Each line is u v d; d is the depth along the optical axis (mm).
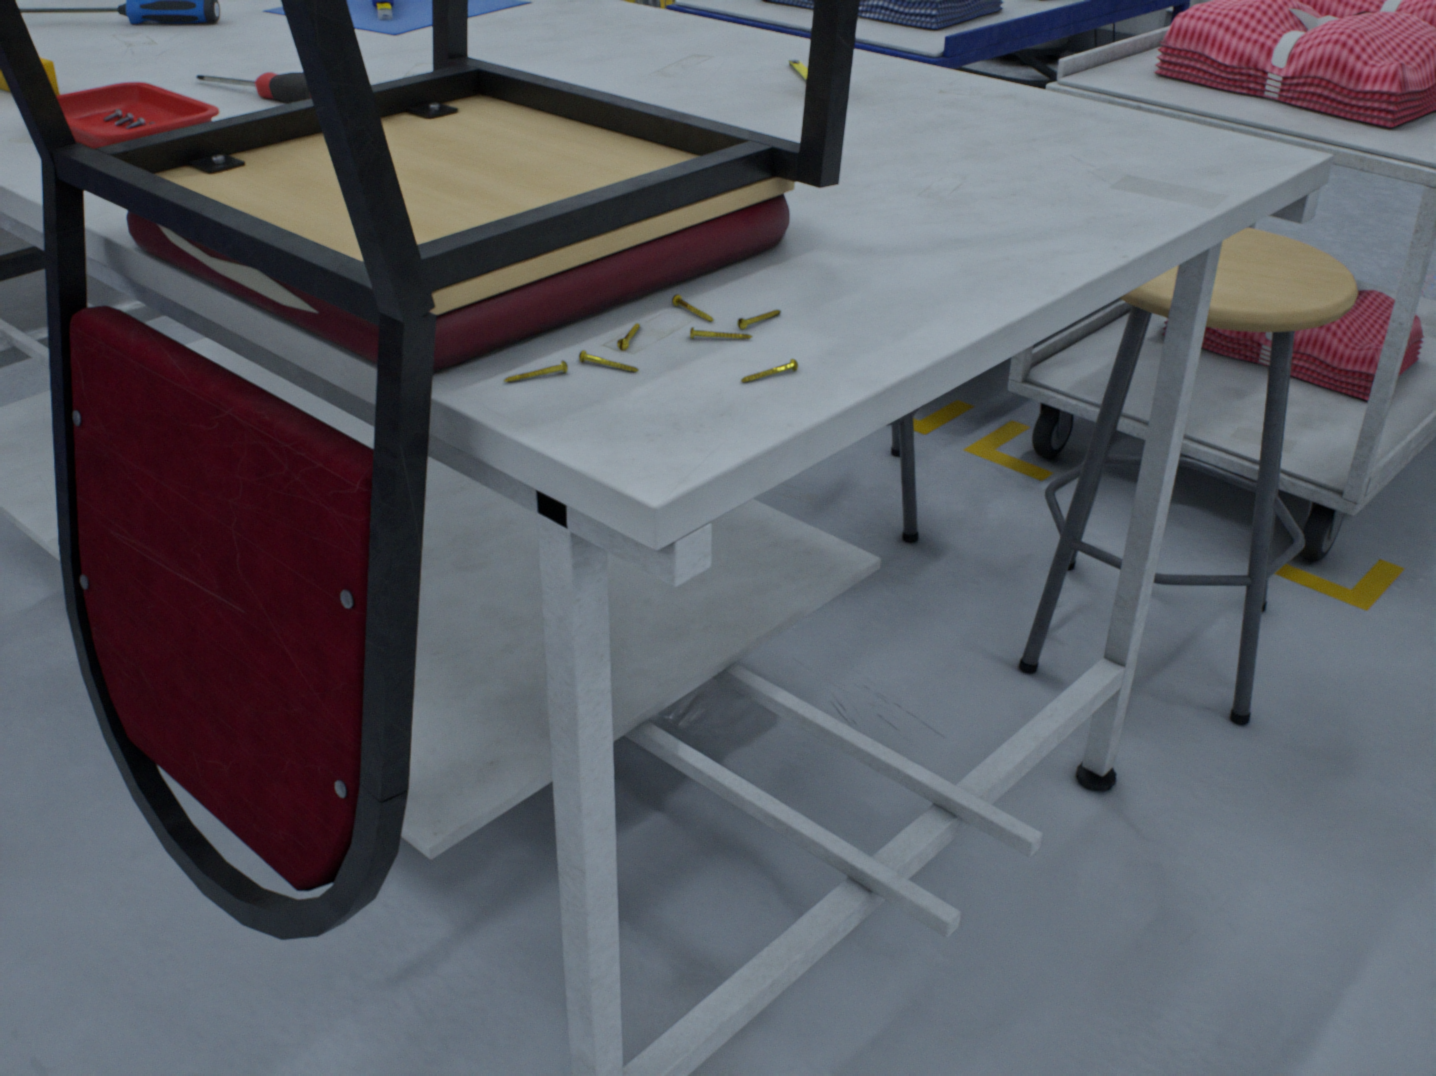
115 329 1023
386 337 788
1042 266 1041
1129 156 1284
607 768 940
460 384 859
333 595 887
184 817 1145
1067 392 2341
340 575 876
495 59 1564
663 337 921
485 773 1419
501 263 870
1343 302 1635
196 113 1311
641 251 953
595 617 872
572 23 1726
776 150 1020
